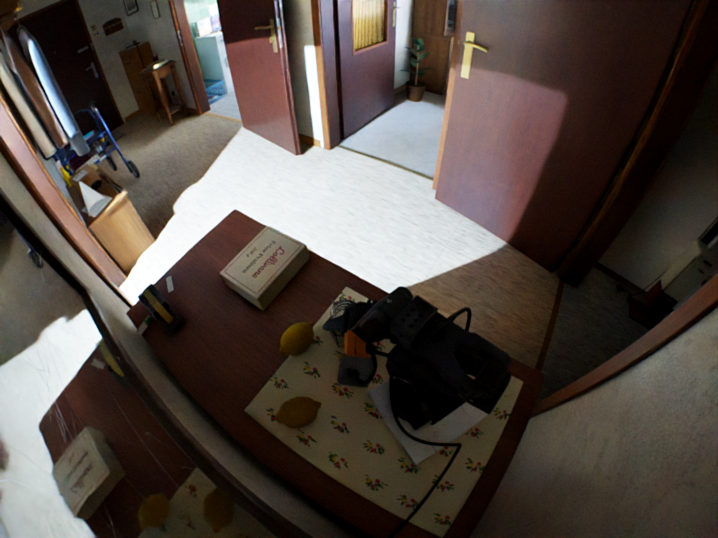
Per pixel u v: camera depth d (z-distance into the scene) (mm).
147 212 1997
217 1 1633
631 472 314
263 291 546
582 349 1306
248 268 577
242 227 708
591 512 340
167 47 2438
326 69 1816
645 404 385
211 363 504
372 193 2015
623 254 1425
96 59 2393
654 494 234
